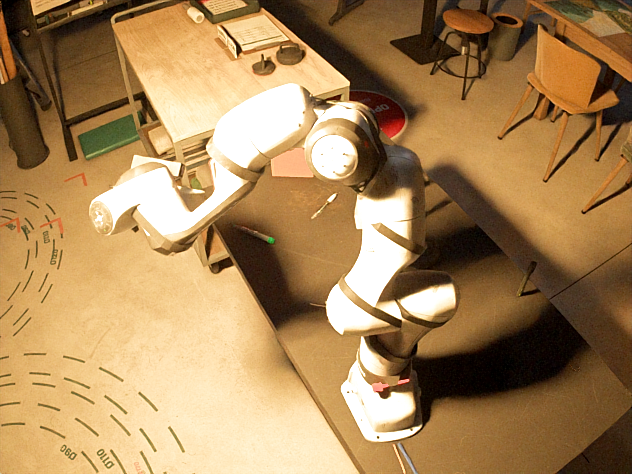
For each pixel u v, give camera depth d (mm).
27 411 1959
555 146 2772
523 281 1397
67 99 3476
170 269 2477
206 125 1821
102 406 2006
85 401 2015
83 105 3411
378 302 960
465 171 2942
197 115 1862
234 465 1873
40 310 2303
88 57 3880
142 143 3105
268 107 862
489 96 3457
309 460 1893
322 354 1334
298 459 1895
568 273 2469
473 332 1375
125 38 2303
